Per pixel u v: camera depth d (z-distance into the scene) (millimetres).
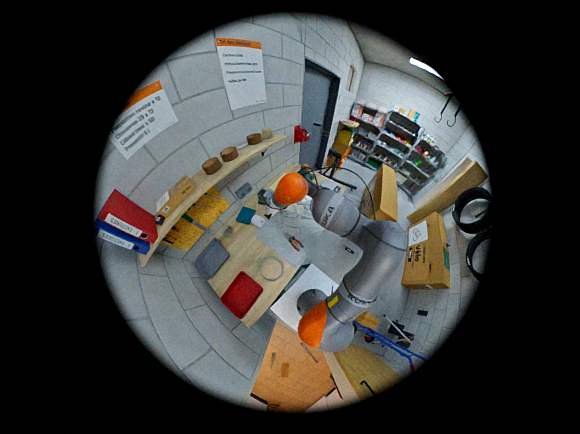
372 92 1363
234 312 473
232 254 723
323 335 206
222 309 498
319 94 1004
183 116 233
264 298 575
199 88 197
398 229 191
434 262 730
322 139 1948
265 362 655
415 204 2048
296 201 417
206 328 273
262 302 559
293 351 787
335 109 1345
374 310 1026
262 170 950
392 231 193
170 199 294
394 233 188
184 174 396
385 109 1360
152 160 214
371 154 2456
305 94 852
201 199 556
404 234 181
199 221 608
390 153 2266
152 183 254
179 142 290
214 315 397
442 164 1112
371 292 204
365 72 1029
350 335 204
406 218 1892
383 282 190
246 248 754
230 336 327
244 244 770
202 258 678
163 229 275
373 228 250
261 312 521
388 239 191
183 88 145
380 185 1336
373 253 213
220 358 164
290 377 505
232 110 406
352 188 2232
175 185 330
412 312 720
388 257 181
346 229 304
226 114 398
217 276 624
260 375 497
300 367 620
